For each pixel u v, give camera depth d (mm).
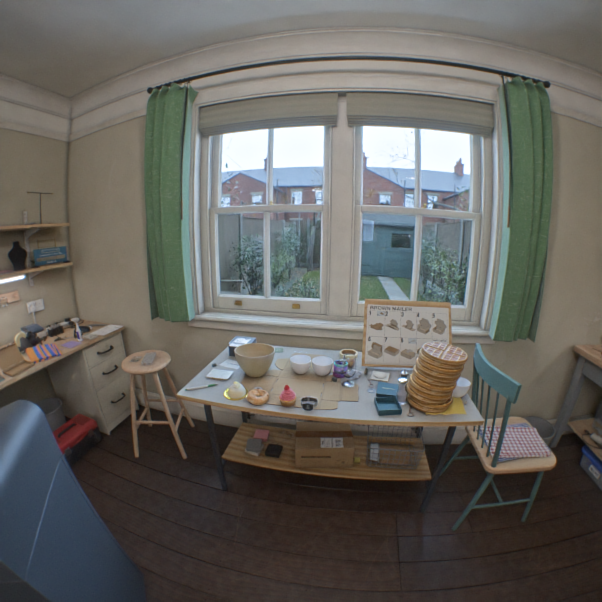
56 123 1428
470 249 1489
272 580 818
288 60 1163
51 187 1542
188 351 1811
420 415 920
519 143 1073
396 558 909
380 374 1206
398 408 965
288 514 1185
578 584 525
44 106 1262
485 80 1137
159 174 1373
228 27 1059
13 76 886
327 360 1269
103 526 619
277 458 1353
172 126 1315
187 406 1915
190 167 1505
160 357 1549
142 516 1040
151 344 1856
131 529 946
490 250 1414
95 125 1515
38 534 308
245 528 1081
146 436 1661
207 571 822
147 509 1090
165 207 1397
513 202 1145
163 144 1306
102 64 1133
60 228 1695
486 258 1450
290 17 1014
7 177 1156
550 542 777
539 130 993
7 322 1278
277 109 1382
